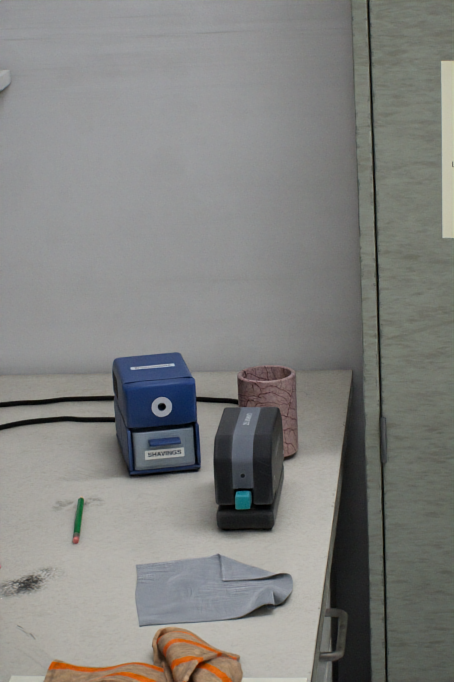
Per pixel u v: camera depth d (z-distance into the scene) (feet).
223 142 9.341
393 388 8.212
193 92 9.286
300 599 6.988
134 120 9.354
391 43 7.801
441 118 7.867
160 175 9.418
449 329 8.115
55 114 9.384
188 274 9.544
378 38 7.801
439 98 7.845
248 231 9.453
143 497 8.043
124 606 7.004
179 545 7.530
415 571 8.437
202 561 7.347
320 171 9.333
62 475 8.338
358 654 10.030
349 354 9.577
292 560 7.334
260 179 9.374
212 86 9.269
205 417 8.982
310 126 9.276
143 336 9.658
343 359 9.587
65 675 6.366
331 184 9.345
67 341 9.705
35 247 9.584
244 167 9.365
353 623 9.982
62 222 9.534
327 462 8.332
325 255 9.448
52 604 7.049
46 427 8.955
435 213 7.981
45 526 7.784
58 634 6.799
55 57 9.304
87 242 9.550
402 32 7.784
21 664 6.578
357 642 10.011
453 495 8.320
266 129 9.301
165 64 9.261
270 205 9.405
